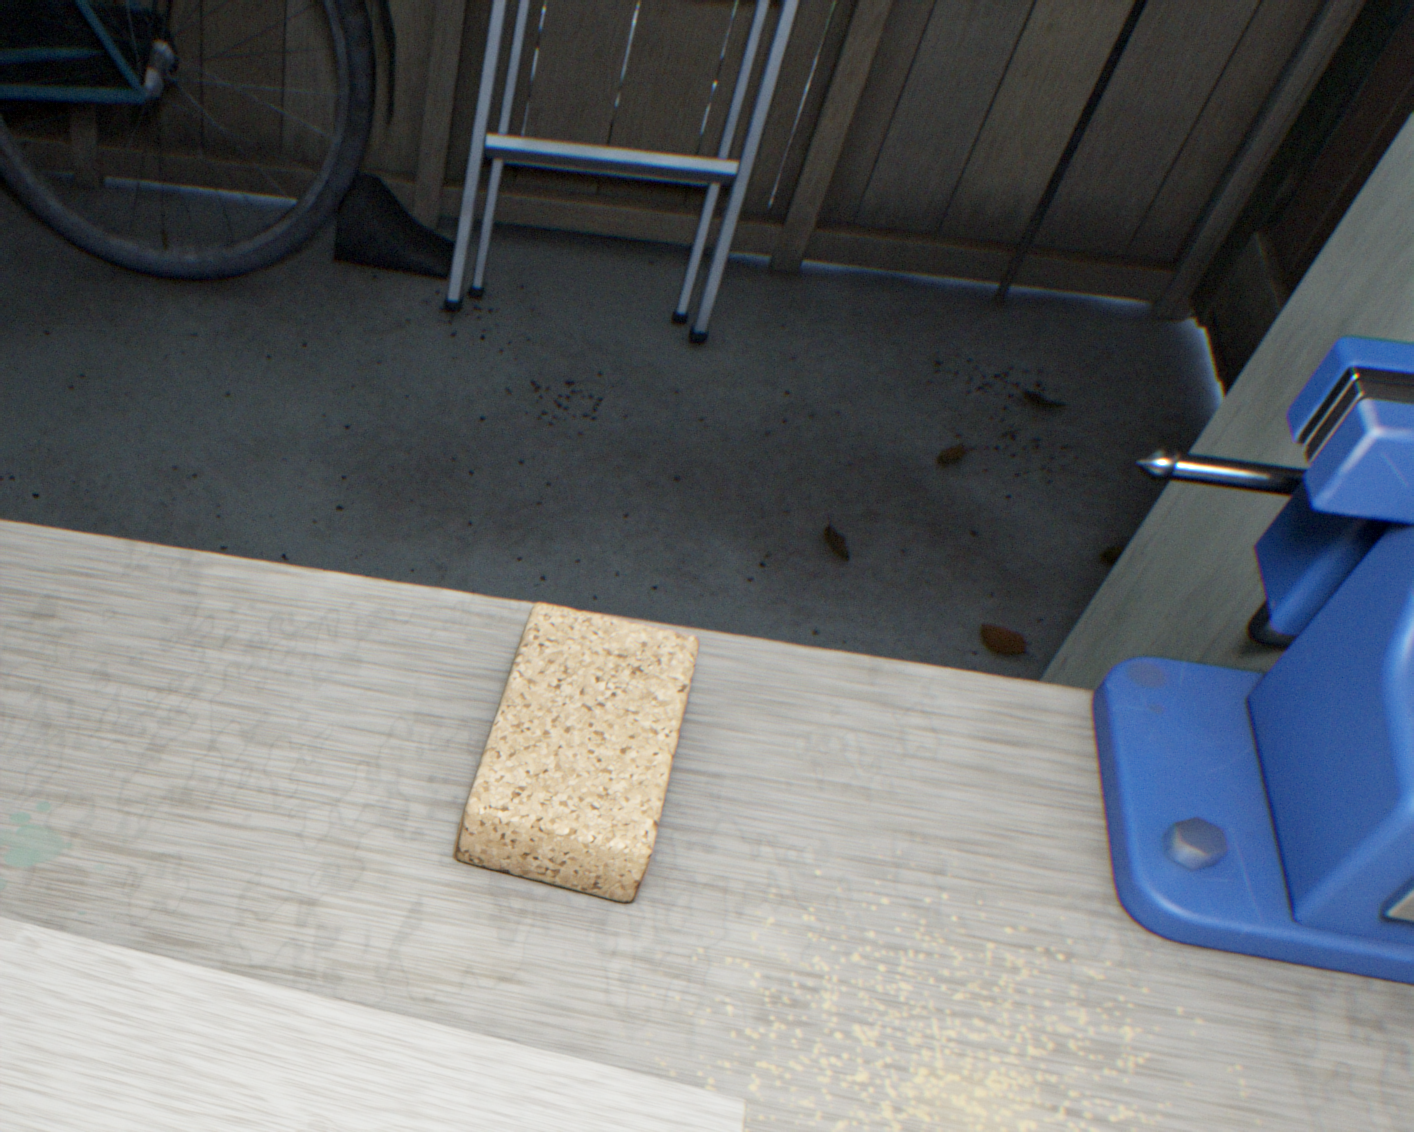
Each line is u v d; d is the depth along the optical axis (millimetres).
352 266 2351
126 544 568
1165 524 1162
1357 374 413
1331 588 474
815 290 2302
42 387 2166
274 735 509
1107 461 2049
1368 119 1838
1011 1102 423
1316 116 1927
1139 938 456
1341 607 447
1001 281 2266
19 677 526
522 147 2063
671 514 1988
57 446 2084
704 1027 439
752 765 500
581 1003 444
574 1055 433
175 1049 411
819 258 2304
